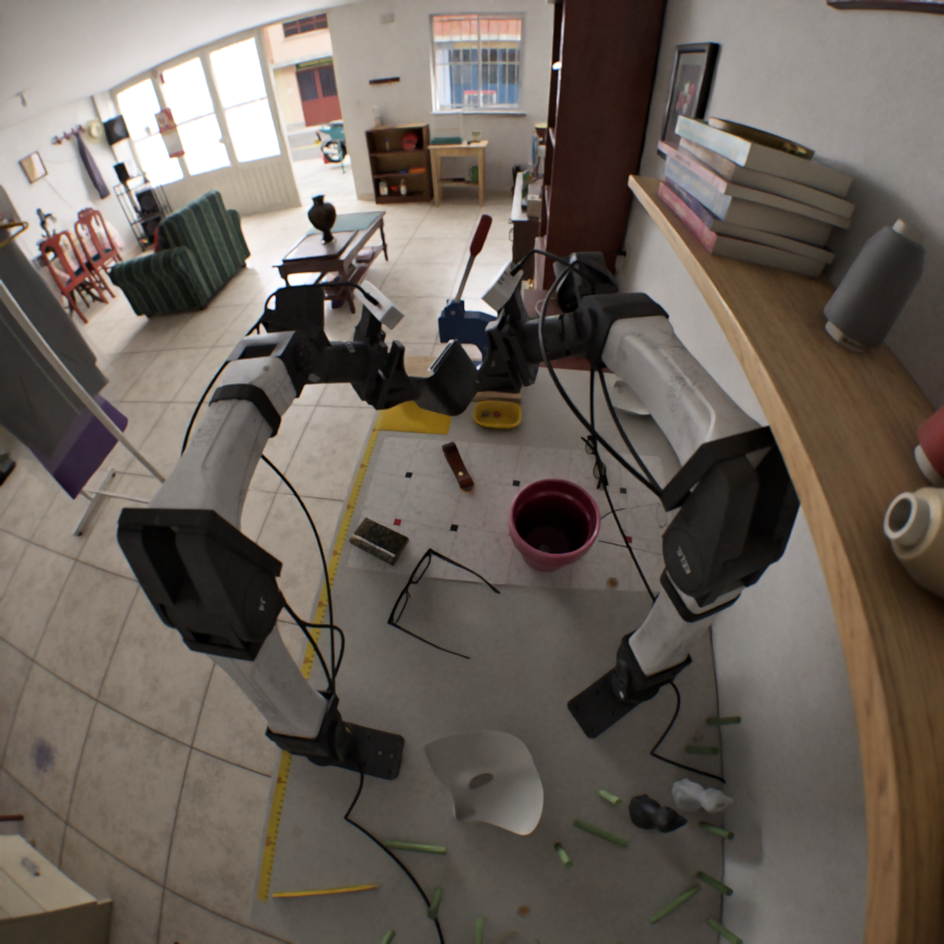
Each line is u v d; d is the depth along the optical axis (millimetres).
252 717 1121
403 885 370
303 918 323
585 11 692
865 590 139
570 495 646
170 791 912
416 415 887
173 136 3362
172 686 1149
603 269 409
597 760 479
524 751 466
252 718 1119
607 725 501
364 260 2800
